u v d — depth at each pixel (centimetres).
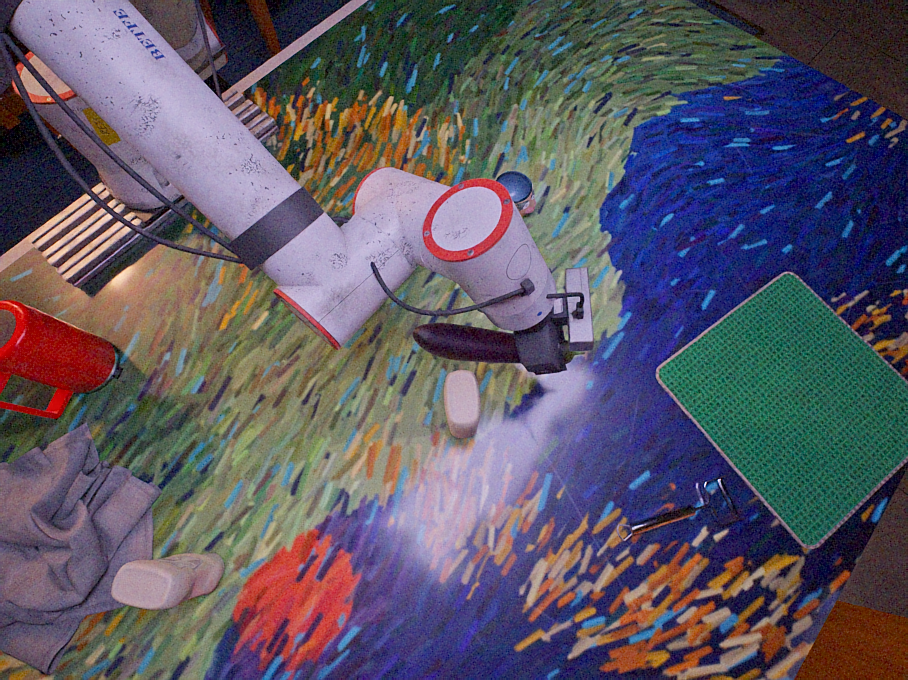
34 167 176.6
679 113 90.6
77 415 70.8
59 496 63.4
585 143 88.2
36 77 32.6
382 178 46.0
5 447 69.2
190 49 65.1
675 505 66.1
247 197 37.2
